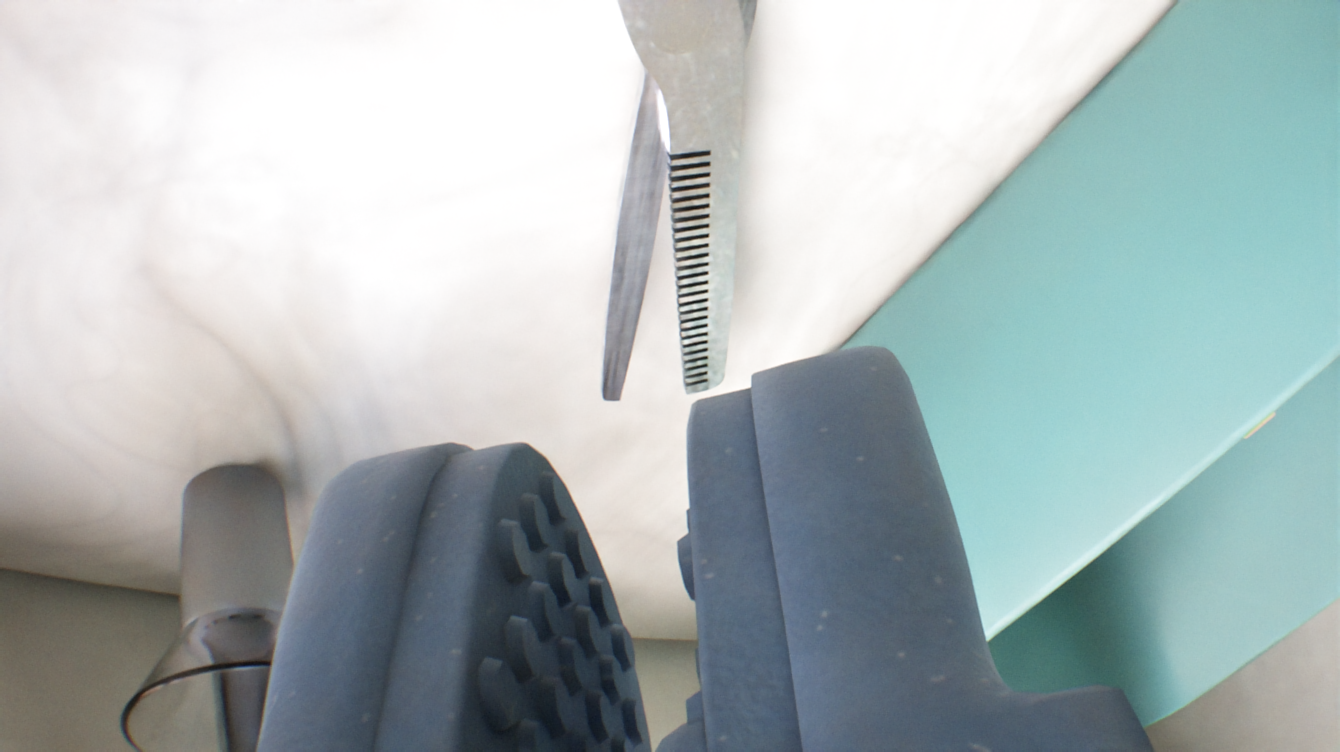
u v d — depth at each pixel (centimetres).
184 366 16.1
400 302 17.0
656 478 23.2
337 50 13.4
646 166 16.0
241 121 13.6
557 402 20.2
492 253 17.0
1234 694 39.3
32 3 11.1
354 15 13.2
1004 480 17.8
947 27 17.2
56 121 12.3
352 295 16.5
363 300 16.6
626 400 20.9
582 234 17.5
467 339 18.2
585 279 18.2
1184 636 27.6
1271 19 16.6
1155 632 28.2
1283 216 15.5
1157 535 28.7
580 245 17.6
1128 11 18.4
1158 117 17.7
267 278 15.6
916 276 20.9
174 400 16.5
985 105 18.8
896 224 20.2
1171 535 28.4
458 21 13.9
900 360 20.4
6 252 13.2
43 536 17.4
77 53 11.8
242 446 17.9
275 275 15.6
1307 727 37.0
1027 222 19.1
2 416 15.1
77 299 14.3
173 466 17.5
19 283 13.7
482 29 14.1
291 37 13.0
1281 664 38.3
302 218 15.1
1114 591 29.1
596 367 19.9
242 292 15.6
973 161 19.7
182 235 14.4
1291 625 25.8
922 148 19.0
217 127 13.5
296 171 14.5
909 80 17.7
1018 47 18.1
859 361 5.3
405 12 13.5
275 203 14.7
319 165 14.6
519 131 15.6
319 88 13.7
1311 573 25.8
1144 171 17.6
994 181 20.3
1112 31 18.6
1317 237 15.0
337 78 13.7
